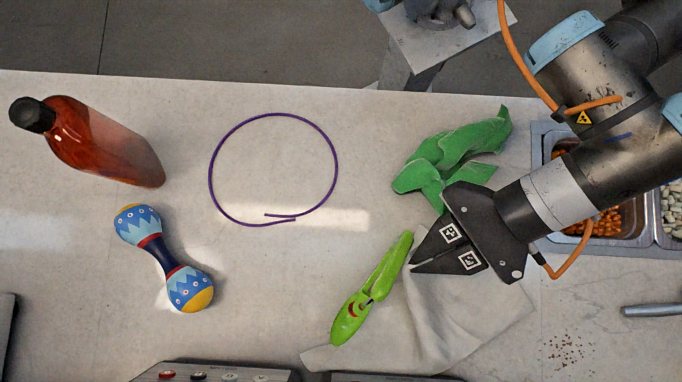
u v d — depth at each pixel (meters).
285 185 0.539
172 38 1.551
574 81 0.296
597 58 0.285
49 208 0.536
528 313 0.502
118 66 1.535
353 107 0.555
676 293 0.517
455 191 0.379
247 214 0.534
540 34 1.549
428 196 0.513
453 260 0.405
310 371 0.488
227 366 0.466
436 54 0.644
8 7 1.572
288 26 1.557
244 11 1.567
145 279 0.522
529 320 0.513
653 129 0.276
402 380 0.450
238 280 0.521
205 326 0.513
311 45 1.545
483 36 0.649
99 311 0.516
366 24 1.557
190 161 0.544
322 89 0.559
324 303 0.517
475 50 1.540
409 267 0.445
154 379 0.410
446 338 0.491
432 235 0.409
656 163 0.278
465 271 0.401
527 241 0.353
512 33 1.550
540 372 0.504
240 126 0.548
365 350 0.500
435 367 0.479
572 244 0.523
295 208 0.535
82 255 0.526
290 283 0.520
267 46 1.545
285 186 0.539
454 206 0.383
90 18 1.564
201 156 0.545
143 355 0.508
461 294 0.515
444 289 0.512
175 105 0.556
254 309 0.516
